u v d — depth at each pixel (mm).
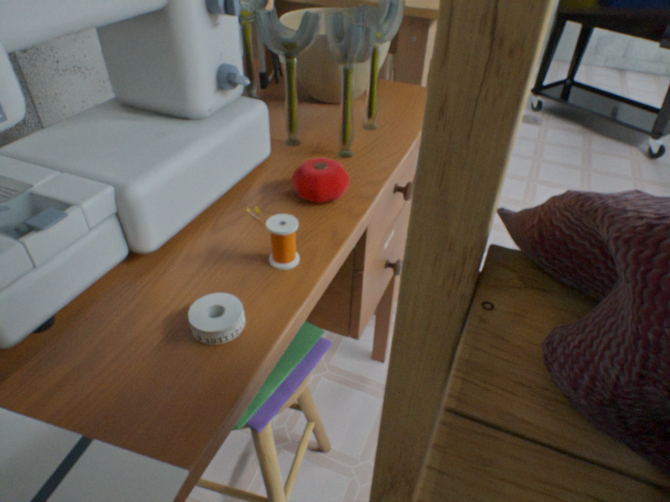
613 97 2710
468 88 183
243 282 447
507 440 188
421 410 310
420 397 302
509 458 182
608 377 158
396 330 276
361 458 1096
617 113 2523
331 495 1029
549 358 195
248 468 1071
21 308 362
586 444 187
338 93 769
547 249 236
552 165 2257
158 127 510
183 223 489
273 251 459
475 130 191
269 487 800
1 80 322
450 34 174
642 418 172
